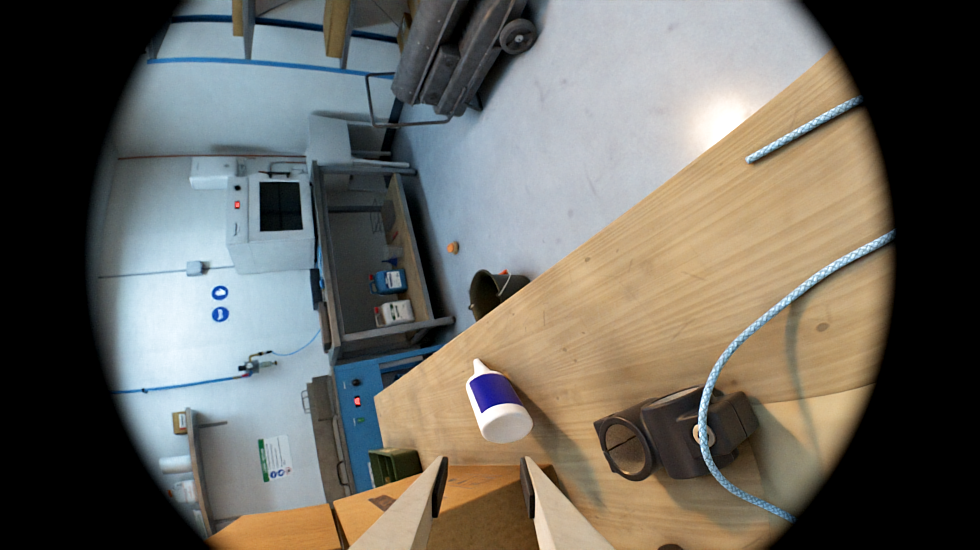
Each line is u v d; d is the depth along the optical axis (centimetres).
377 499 35.1
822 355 11.9
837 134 10.9
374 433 207.2
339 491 230.2
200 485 187.9
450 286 266.0
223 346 244.5
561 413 26.2
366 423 207.8
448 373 45.6
